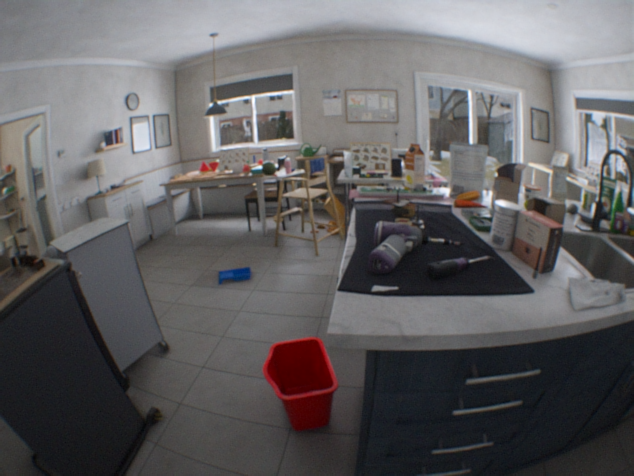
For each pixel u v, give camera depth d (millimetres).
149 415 1114
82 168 2633
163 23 2131
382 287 555
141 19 1811
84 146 2596
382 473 704
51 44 1222
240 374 1530
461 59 3412
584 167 2857
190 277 2646
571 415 521
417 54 3538
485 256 654
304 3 2349
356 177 2750
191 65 4082
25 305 549
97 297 1218
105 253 1257
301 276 2582
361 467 684
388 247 617
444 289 535
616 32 772
